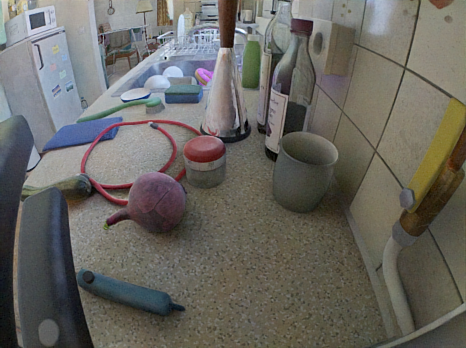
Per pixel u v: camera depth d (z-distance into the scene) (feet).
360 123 0.920
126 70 13.597
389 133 0.723
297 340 0.638
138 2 12.616
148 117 1.699
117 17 14.044
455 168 0.348
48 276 0.294
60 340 0.223
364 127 0.891
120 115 1.743
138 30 10.445
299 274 0.822
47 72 4.735
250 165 1.286
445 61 0.398
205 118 1.433
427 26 0.419
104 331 0.610
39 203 0.411
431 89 0.482
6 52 3.553
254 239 0.936
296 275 0.819
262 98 1.361
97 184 1.062
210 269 0.829
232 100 1.313
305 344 0.626
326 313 0.704
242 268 0.838
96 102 2.001
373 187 0.845
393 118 0.690
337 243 0.924
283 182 0.964
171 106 1.847
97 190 1.099
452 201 0.442
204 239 0.926
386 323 0.644
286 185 0.957
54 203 0.423
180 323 0.671
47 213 0.393
